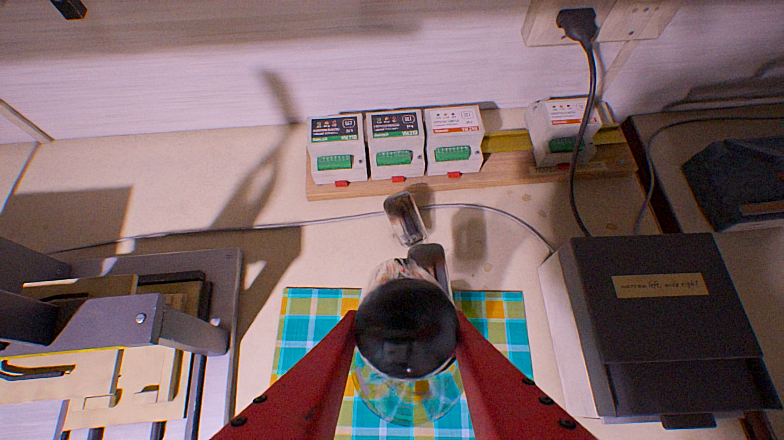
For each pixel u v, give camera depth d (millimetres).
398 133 485
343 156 493
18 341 269
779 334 497
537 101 601
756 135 633
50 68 465
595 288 370
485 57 512
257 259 495
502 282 484
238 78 505
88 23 418
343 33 459
